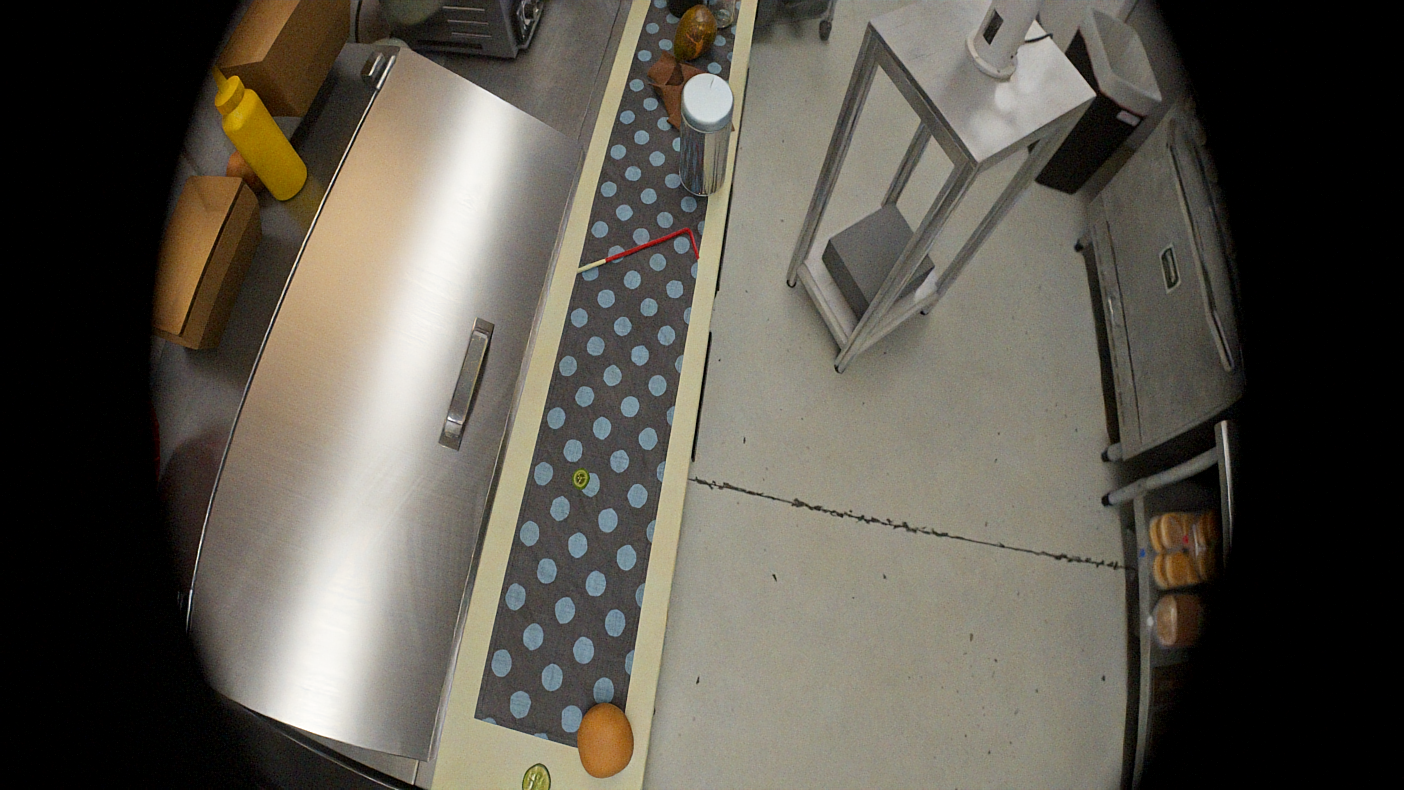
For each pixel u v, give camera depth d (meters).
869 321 1.470
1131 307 1.599
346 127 0.682
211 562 0.486
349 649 0.546
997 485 1.673
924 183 2.075
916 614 1.528
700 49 0.915
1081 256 2.014
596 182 0.853
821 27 2.301
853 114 1.209
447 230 0.715
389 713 0.552
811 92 2.204
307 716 0.506
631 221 0.830
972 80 0.994
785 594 1.531
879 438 1.706
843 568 1.564
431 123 0.735
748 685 1.444
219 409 0.538
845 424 1.715
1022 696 1.455
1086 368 1.840
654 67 0.933
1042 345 1.860
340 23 0.657
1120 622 1.534
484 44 0.923
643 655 0.626
